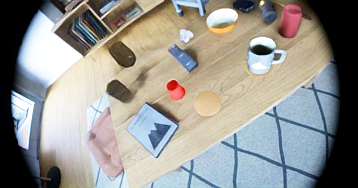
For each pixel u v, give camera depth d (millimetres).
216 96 504
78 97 1630
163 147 487
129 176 498
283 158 681
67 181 1150
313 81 711
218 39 624
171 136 497
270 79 463
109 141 976
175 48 671
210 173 786
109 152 974
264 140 755
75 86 1772
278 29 533
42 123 1746
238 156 771
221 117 471
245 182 702
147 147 508
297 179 612
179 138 493
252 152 753
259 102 446
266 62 421
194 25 727
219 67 559
